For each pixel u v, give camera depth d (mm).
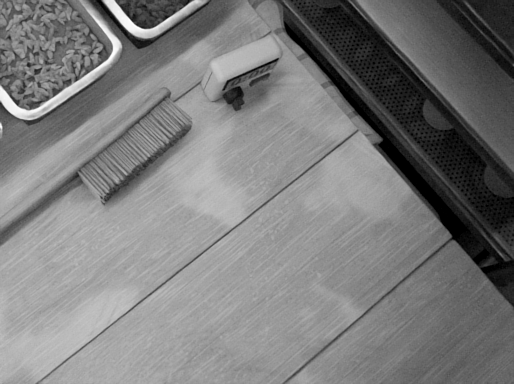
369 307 854
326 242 874
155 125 878
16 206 843
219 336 837
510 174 965
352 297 856
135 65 933
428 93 993
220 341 835
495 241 1090
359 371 831
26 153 892
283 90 931
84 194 880
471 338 848
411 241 879
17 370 816
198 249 866
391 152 1288
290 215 883
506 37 865
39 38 896
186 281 854
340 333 844
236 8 963
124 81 926
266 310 847
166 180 889
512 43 863
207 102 922
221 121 915
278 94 929
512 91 991
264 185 892
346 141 914
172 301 846
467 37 1013
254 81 899
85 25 901
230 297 850
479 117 978
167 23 880
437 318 853
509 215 1108
